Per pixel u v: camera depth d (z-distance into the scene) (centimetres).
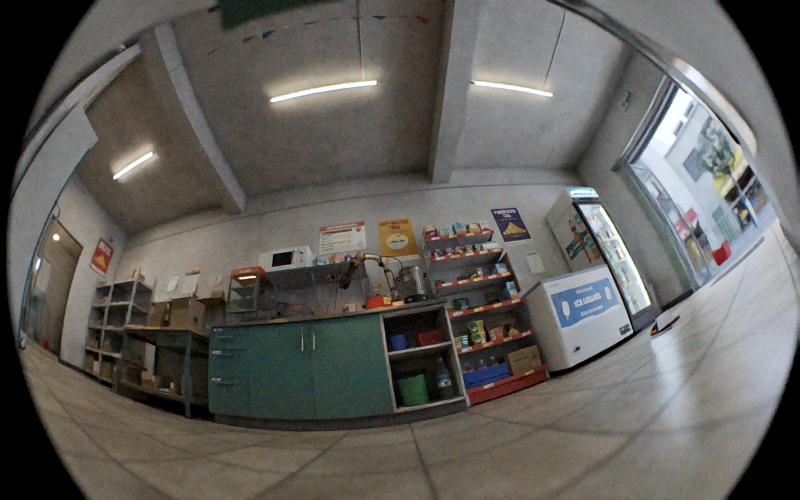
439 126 256.9
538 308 197.7
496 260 263.7
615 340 162.8
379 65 206.6
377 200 316.6
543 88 240.2
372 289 253.6
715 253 196.3
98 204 185.8
